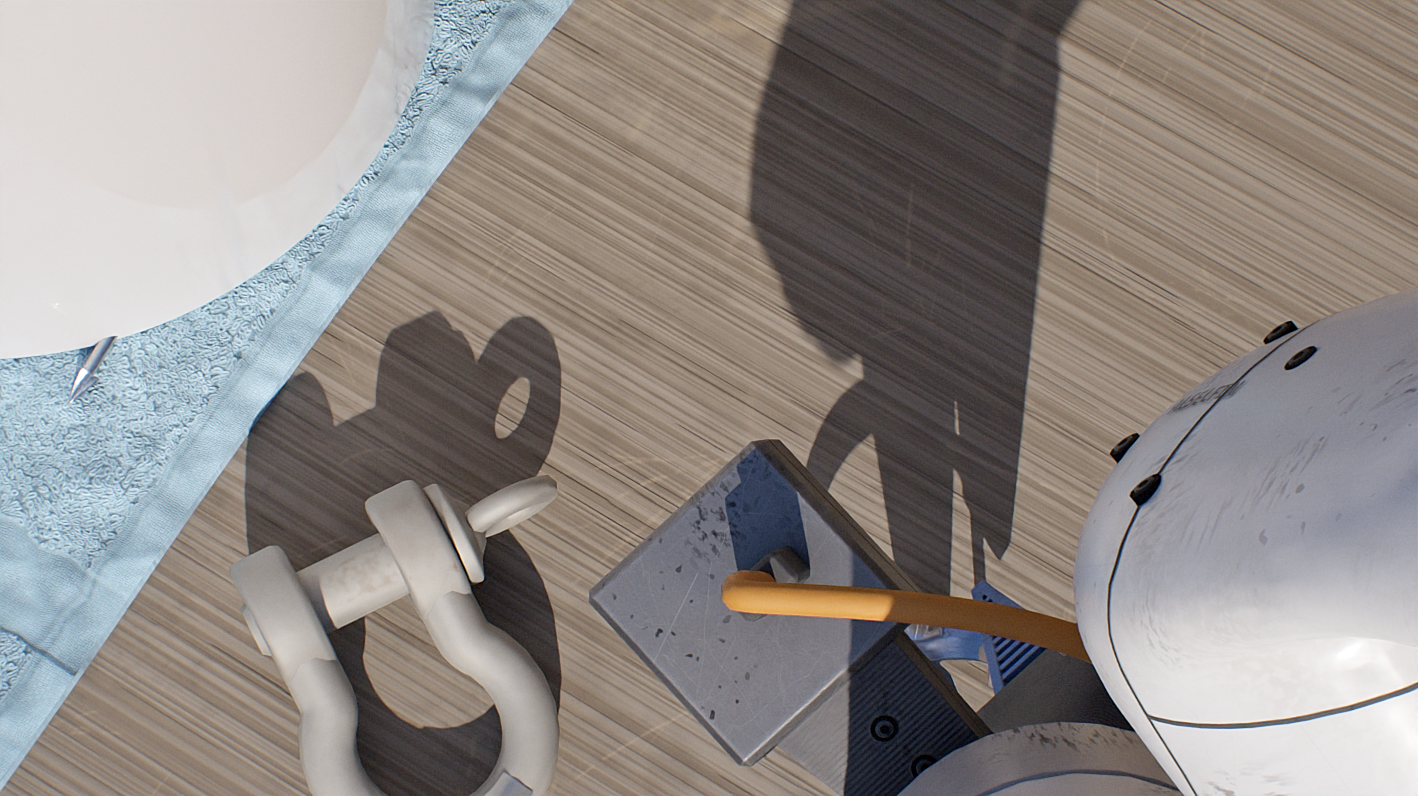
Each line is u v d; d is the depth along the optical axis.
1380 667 0.458
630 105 0.853
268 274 0.833
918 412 0.826
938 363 0.830
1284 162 0.847
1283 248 0.839
